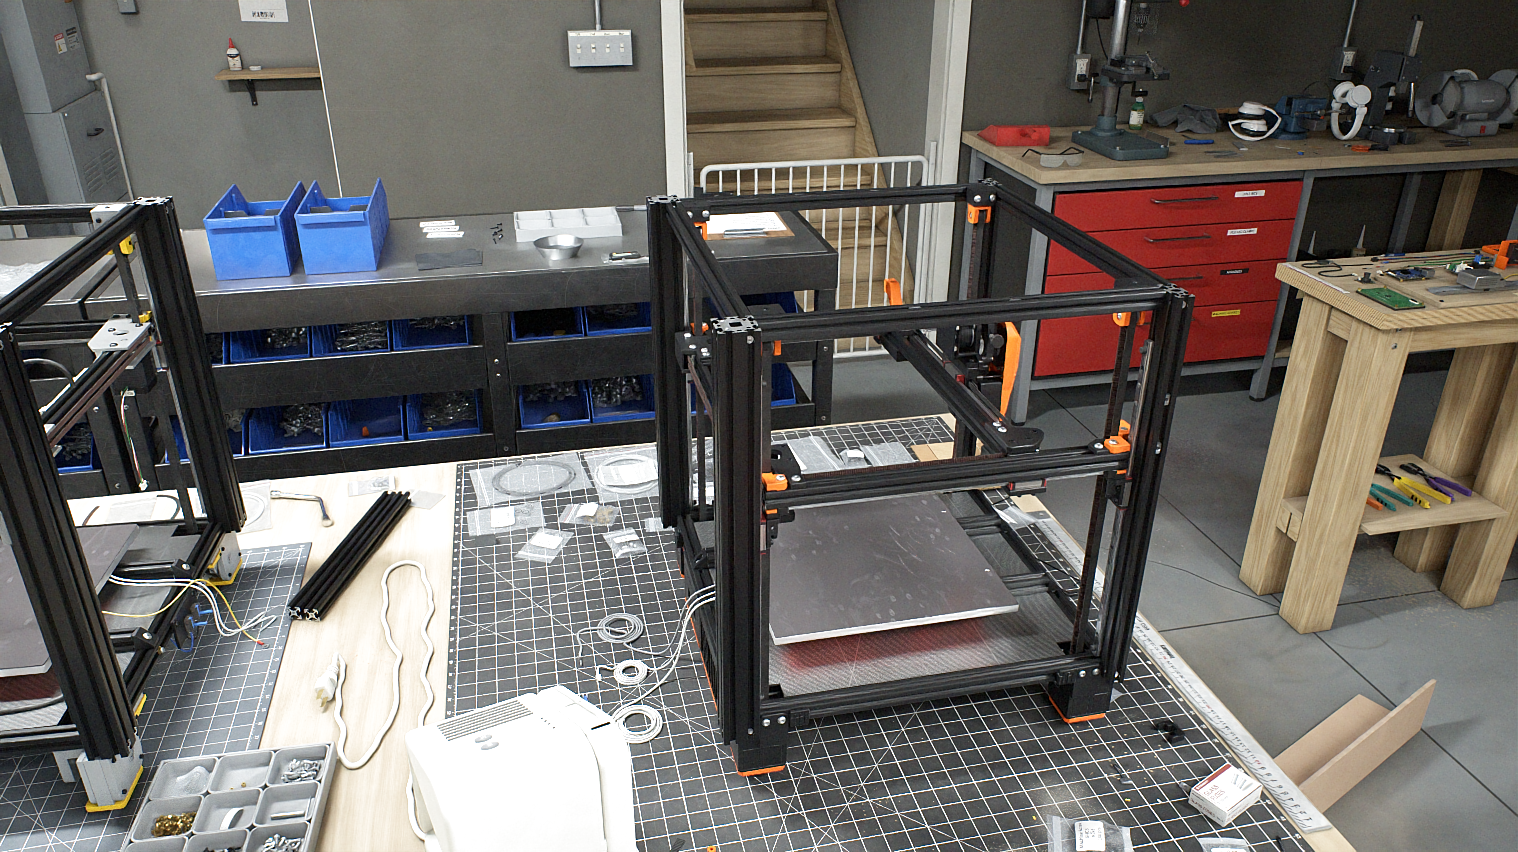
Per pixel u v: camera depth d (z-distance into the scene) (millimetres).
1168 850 1175
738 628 1130
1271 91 4175
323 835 1191
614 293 2347
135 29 4712
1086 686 1303
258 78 4720
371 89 3458
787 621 1298
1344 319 2525
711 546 1518
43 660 1225
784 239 2517
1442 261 2651
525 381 2389
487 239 2503
